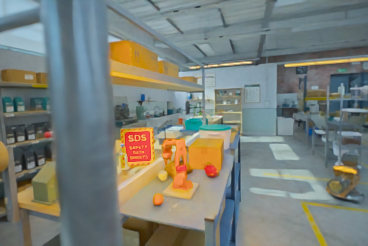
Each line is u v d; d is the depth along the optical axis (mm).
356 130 7308
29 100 2975
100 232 65
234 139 2227
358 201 2432
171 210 829
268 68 6829
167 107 7308
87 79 61
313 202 2527
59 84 59
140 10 4857
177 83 1629
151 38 6688
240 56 9400
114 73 870
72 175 61
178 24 5832
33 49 3104
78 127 60
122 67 925
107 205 67
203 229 701
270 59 10671
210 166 1134
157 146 2214
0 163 917
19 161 2477
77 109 59
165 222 751
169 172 1183
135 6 4643
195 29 6292
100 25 64
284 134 6892
